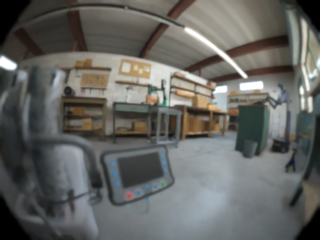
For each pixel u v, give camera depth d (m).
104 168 0.267
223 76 4.651
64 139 0.149
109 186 0.251
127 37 2.428
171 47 3.012
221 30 1.741
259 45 1.507
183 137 2.529
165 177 0.388
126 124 2.605
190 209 0.488
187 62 3.989
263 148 1.519
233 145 2.069
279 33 0.694
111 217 0.360
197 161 1.292
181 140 2.542
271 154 1.184
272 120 2.748
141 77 2.668
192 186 0.752
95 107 2.197
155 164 0.385
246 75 3.461
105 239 0.199
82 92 1.955
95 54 2.008
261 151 1.364
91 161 0.213
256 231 0.148
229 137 3.108
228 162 1.190
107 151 0.293
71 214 0.170
